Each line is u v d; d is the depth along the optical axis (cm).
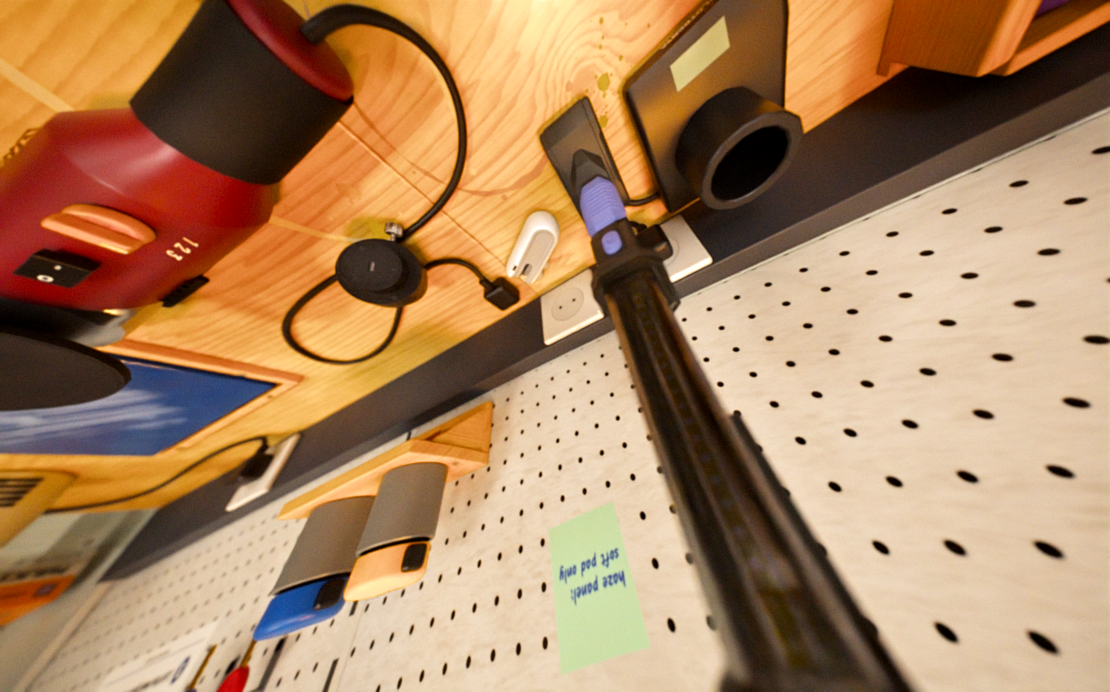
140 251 24.8
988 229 23.3
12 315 27.5
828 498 20.2
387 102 25.1
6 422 45.6
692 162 24.3
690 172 24.7
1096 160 23.0
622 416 29.2
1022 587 16.8
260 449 58.4
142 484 66.1
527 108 26.0
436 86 24.6
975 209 24.2
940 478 18.8
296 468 54.1
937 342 21.4
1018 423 18.8
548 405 35.0
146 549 65.9
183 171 22.1
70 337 29.4
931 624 17.2
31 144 21.9
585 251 37.6
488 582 29.2
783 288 27.4
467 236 33.9
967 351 20.7
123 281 26.6
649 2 23.2
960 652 16.7
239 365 45.0
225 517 58.4
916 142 25.5
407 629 31.7
